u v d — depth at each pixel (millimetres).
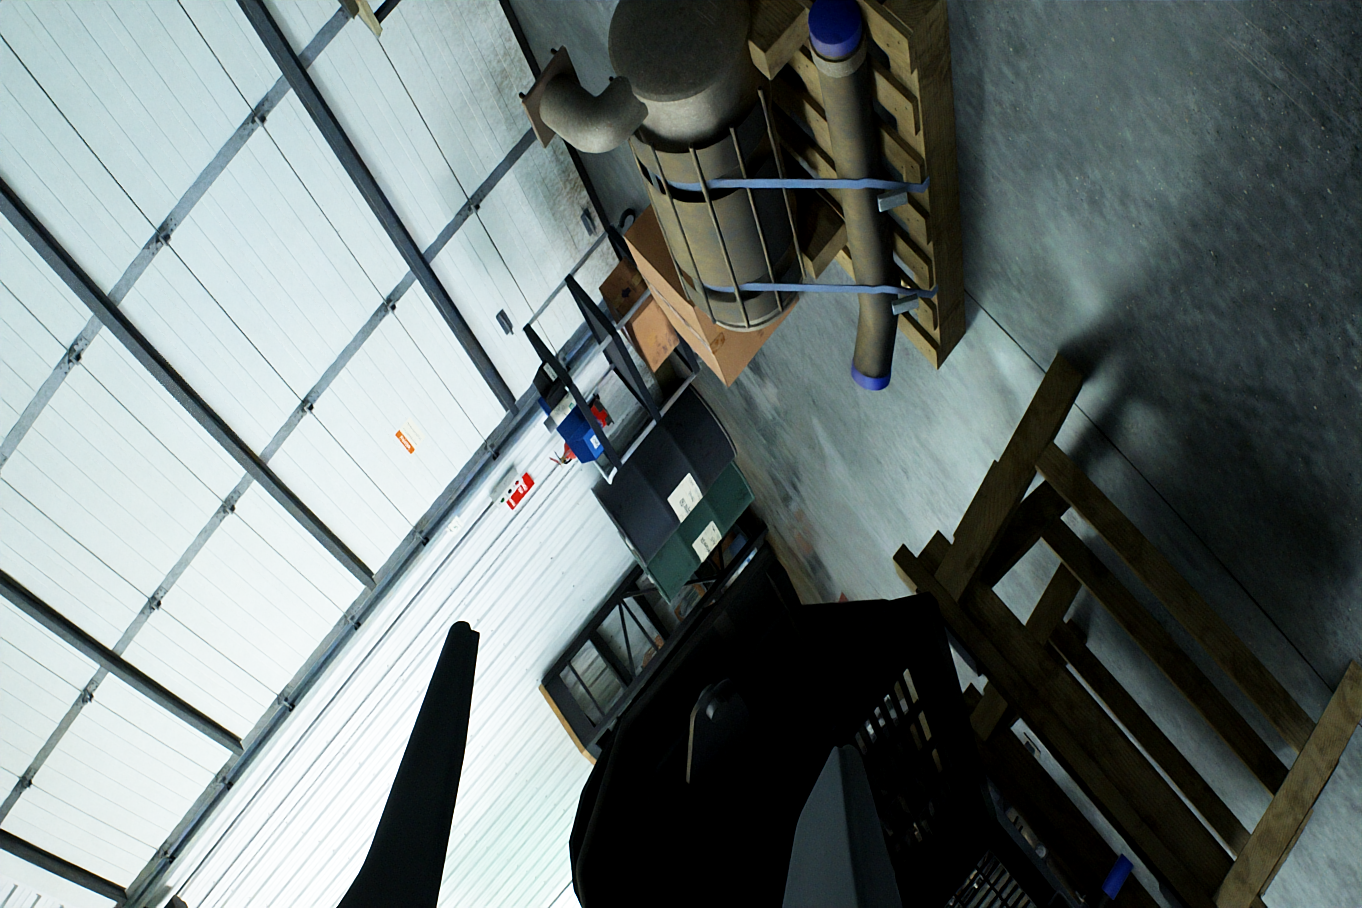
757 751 2735
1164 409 2586
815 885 127
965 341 3454
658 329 6424
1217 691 2855
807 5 2661
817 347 4913
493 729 9329
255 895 8204
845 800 125
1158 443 2712
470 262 6542
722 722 2209
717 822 2752
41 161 4434
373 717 8153
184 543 6055
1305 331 1907
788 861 3154
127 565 5835
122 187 4796
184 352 5467
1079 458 3206
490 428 7364
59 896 6614
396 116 5687
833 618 2613
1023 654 2916
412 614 7884
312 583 6945
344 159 5576
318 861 8572
